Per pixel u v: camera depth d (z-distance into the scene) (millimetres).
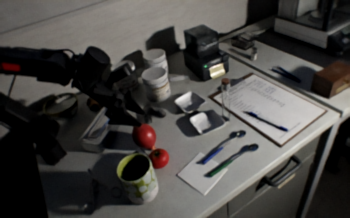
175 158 726
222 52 981
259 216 920
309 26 1046
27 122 671
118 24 1025
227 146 733
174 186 655
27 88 954
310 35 1060
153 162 677
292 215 1176
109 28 1013
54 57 587
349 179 1552
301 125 747
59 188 701
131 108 721
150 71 926
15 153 1053
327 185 1542
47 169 761
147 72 924
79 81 609
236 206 760
